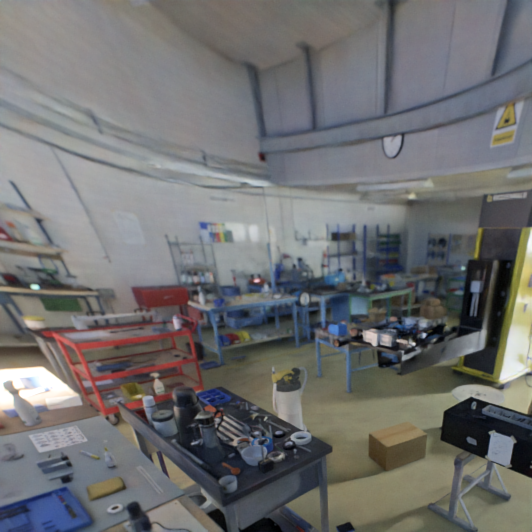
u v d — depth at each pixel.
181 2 6.372
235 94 7.501
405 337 3.710
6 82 6.037
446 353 4.533
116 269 6.891
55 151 6.263
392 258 11.699
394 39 5.730
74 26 6.312
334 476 3.454
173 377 5.035
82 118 6.371
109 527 1.649
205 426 1.921
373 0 5.540
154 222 7.065
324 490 2.327
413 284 12.084
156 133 6.856
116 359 4.537
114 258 6.836
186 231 7.435
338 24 5.970
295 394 3.829
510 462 2.536
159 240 7.183
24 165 6.141
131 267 7.018
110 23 6.493
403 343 3.654
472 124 5.267
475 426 2.627
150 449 2.724
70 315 6.693
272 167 8.091
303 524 2.546
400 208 11.267
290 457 2.084
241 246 8.247
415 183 6.299
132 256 6.985
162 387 4.545
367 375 5.808
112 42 6.504
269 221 8.518
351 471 3.527
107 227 6.688
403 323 4.414
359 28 6.018
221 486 1.729
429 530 2.865
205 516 1.696
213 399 2.717
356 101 6.324
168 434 2.259
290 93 7.187
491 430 2.551
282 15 5.972
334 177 7.064
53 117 6.232
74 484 1.906
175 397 2.031
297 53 6.760
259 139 7.843
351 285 7.532
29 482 1.930
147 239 7.061
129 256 6.958
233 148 7.632
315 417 4.512
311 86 6.668
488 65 4.872
